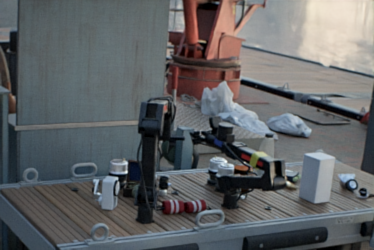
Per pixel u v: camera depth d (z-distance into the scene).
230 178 3.000
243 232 2.844
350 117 9.294
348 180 3.409
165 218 2.884
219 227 2.796
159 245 2.683
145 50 3.446
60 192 3.112
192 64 8.958
